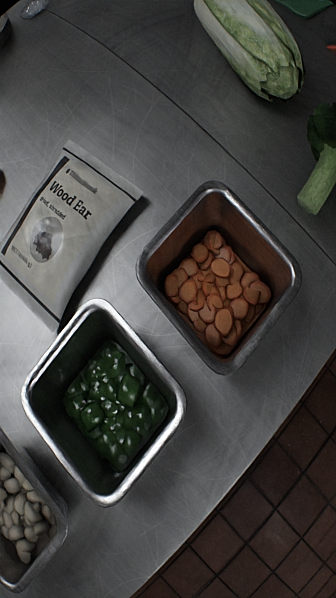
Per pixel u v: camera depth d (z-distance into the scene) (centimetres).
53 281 54.2
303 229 58.1
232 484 50.8
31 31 73.0
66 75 68.0
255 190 59.8
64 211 55.1
